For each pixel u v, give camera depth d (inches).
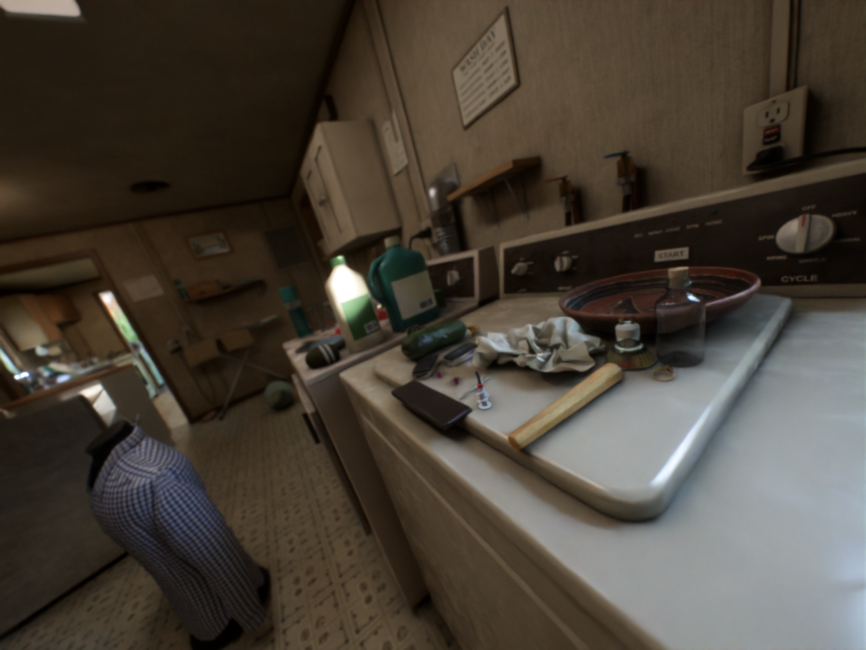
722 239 17.74
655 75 23.08
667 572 6.12
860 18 15.38
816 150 18.26
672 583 5.92
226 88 61.66
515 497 8.92
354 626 37.59
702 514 6.97
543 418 9.96
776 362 11.19
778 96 17.83
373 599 40.11
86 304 186.42
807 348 11.42
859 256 13.63
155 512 32.17
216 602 37.48
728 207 17.33
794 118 17.64
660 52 22.33
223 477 80.84
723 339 12.38
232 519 63.51
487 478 9.93
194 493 34.31
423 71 42.83
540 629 9.47
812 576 5.38
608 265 23.76
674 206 19.62
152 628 44.62
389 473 23.32
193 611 36.95
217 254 129.41
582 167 30.22
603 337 15.85
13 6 33.87
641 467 7.80
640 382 11.26
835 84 16.81
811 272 14.95
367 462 31.00
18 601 50.49
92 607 51.28
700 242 18.65
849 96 16.59
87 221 103.52
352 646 35.57
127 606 49.59
